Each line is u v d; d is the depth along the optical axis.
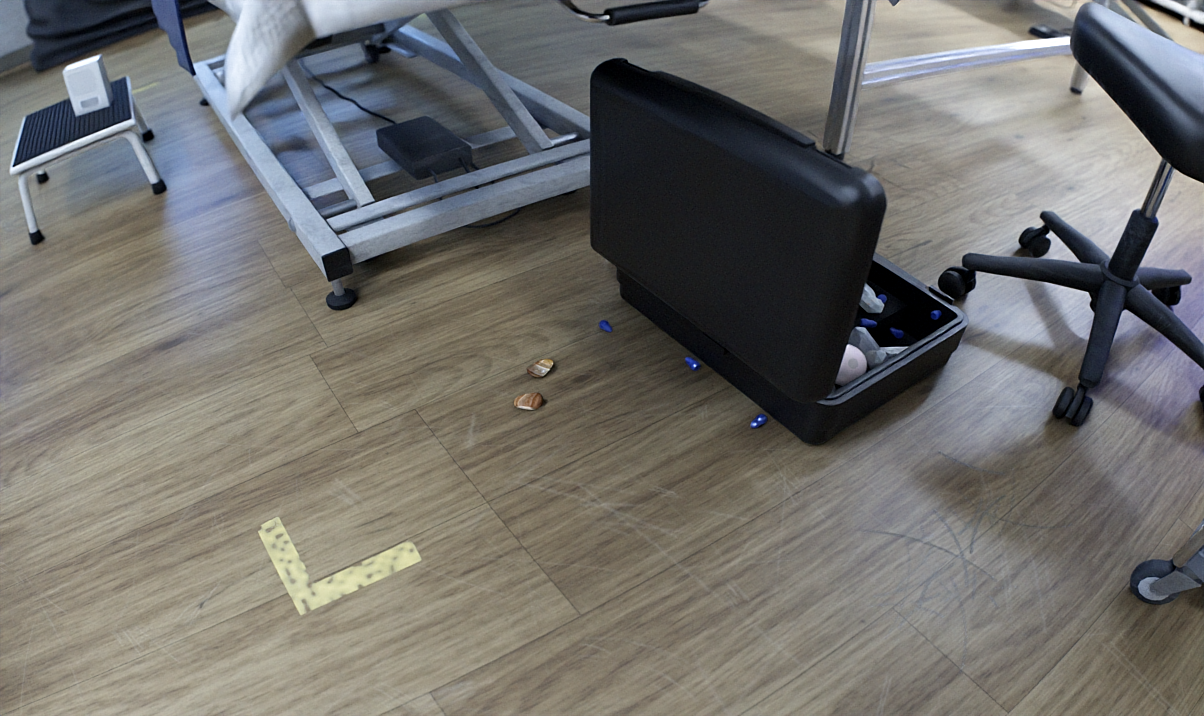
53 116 1.395
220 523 0.864
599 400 1.032
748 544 0.867
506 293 1.198
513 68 1.922
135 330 1.131
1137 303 1.046
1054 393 1.052
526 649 0.765
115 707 0.664
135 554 0.819
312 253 1.113
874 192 0.665
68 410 0.993
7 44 2.367
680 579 0.832
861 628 0.782
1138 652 0.727
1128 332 1.166
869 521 0.889
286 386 1.042
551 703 0.720
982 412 1.022
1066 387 0.999
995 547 0.854
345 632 0.768
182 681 0.702
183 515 0.869
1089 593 0.796
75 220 1.411
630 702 0.722
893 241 1.333
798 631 0.782
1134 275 1.049
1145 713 0.665
